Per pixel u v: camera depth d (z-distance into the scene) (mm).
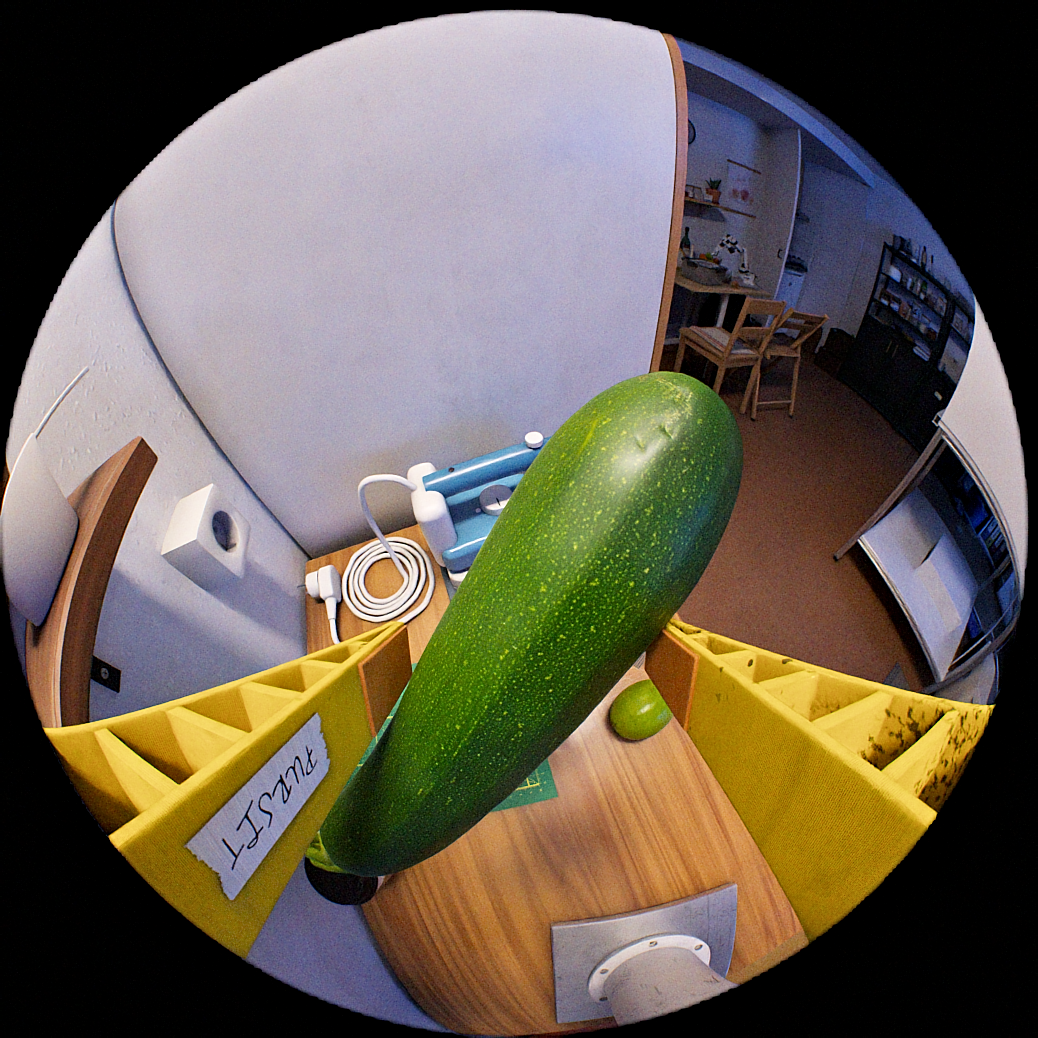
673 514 62
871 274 1562
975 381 326
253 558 343
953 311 767
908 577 914
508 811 268
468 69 111
